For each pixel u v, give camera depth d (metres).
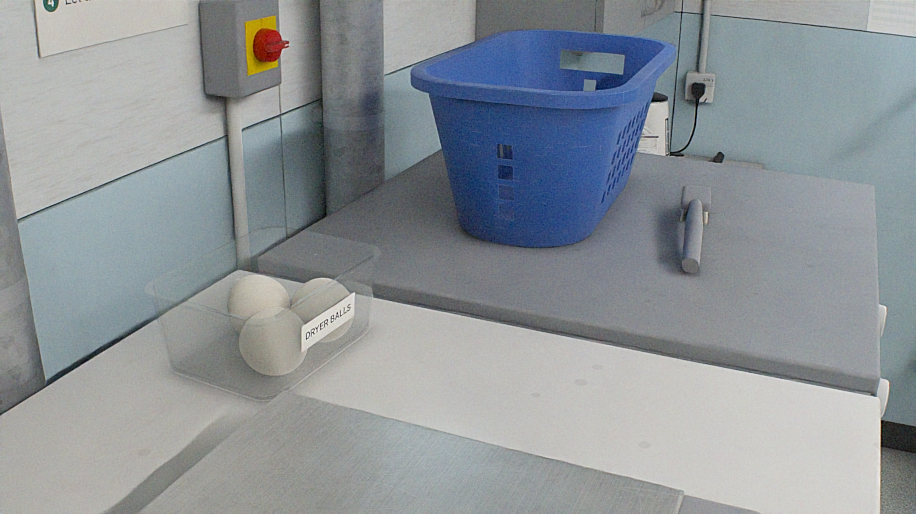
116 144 1.089
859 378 0.896
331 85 1.430
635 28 2.250
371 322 0.997
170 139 1.182
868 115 2.607
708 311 1.029
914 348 2.778
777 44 2.649
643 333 0.981
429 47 1.871
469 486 0.643
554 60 1.541
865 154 2.649
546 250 1.197
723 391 0.864
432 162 1.567
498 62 1.455
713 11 2.694
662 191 1.436
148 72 1.119
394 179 1.475
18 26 0.917
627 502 0.626
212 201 1.289
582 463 0.755
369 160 1.474
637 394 0.859
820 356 0.928
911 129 2.567
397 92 1.771
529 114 1.101
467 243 1.218
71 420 0.800
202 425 0.800
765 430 0.799
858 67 2.572
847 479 0.727
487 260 1.164
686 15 2.732
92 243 1.079
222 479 0.645
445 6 1.909
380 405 0.838
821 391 0.862
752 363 0.939
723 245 1.222
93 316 1.100
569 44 1.531
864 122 2.618
